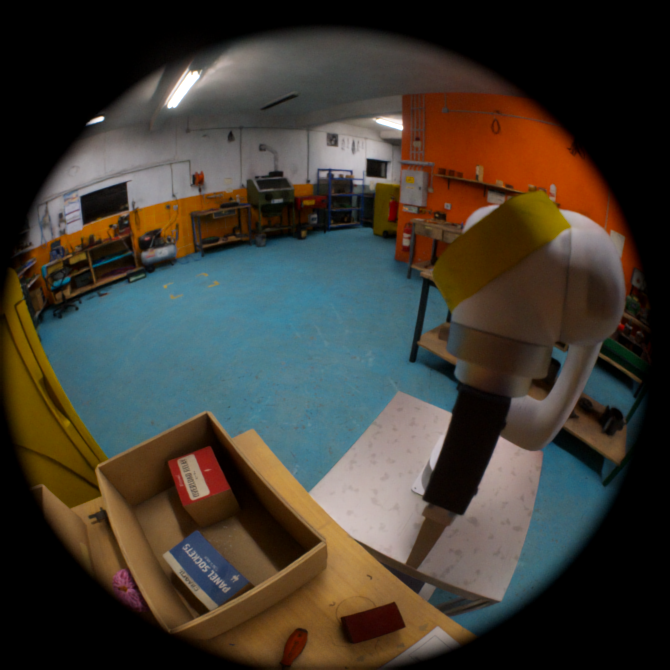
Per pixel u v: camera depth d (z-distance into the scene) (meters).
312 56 1.931
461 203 3.422
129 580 0.239
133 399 1.831
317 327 2.733
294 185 6.063
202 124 4.036
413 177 3.682
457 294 0.167
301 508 0.468
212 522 0.417
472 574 0.364
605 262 0.093
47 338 2.581
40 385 0.616
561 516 1.013
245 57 1.789
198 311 3.037
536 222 0.119
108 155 3.191
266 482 0.367
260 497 0.442
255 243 5.746
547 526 0.993
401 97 3.183
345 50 1.759
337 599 0.320
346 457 0.629
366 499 0.536
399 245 4.606
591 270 0.098
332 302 3.204
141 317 2.956
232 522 0.429
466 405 0.160
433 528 0.187
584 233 0.105
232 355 2.337
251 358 2.306
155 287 3.778
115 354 2.313
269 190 5.172
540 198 0.121
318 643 0.250
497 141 2.530
